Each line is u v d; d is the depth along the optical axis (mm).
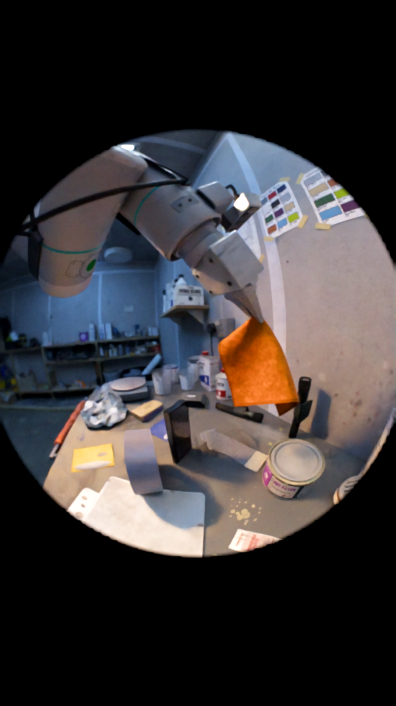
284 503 121
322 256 226
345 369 212
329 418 236
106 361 2471
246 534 82
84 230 88
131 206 113
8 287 1205
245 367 218
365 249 122
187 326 1165
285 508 111
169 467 246
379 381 131
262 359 197
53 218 56
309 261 263
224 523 111
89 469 189
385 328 120
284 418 376
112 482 175
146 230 135
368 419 139
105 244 1712
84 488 136
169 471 234
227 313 643
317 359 283
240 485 188
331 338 245
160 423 412
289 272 328
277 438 302
